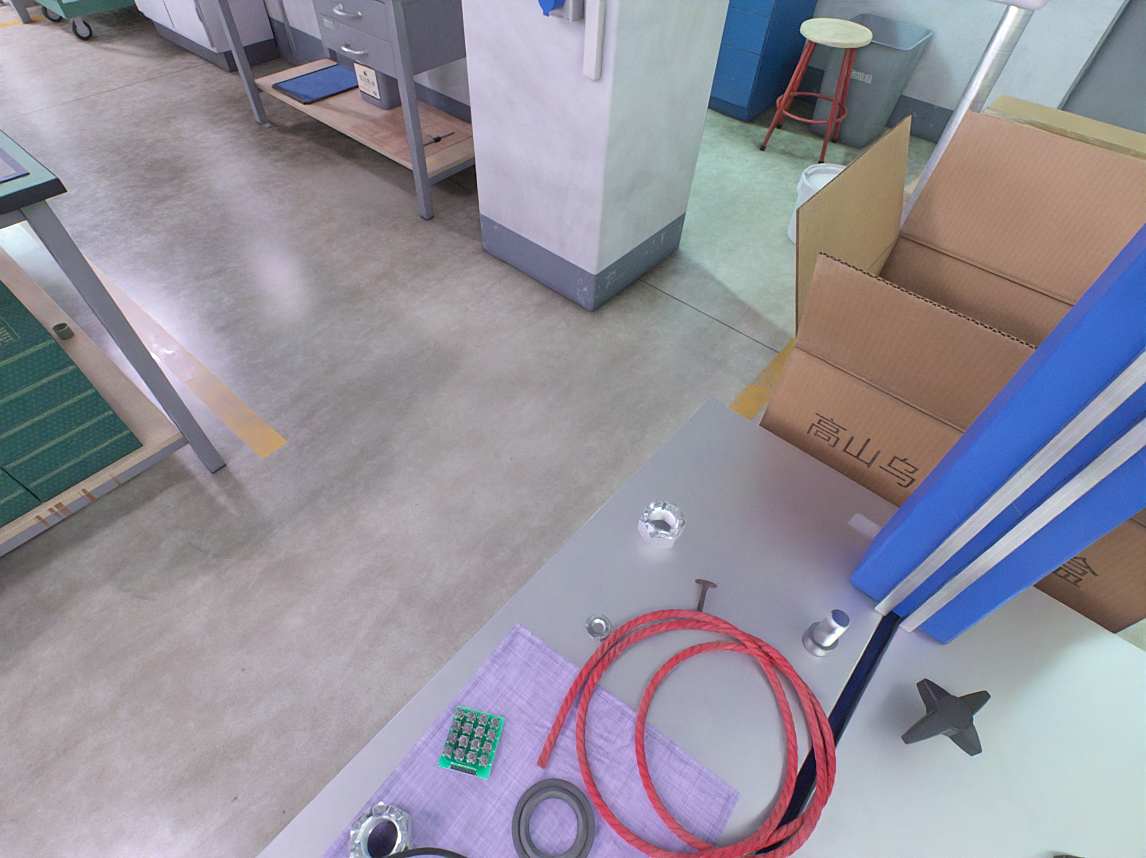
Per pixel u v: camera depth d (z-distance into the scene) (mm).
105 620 1366
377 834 508
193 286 2123
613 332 2051
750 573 675
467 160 2442
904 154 848
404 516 1566
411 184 2613
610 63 1501
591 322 2079
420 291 2152
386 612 1402
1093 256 801
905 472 760
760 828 510
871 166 775
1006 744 572
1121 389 379
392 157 2413
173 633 1353
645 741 561
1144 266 345
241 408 1776
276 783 1177
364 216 2442
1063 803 543
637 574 669
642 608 645
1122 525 620
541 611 638
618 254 2029
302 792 1169
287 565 1467
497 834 511
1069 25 2500
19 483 1291
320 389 1836
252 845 1113
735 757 556
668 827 514
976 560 526
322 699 1277
